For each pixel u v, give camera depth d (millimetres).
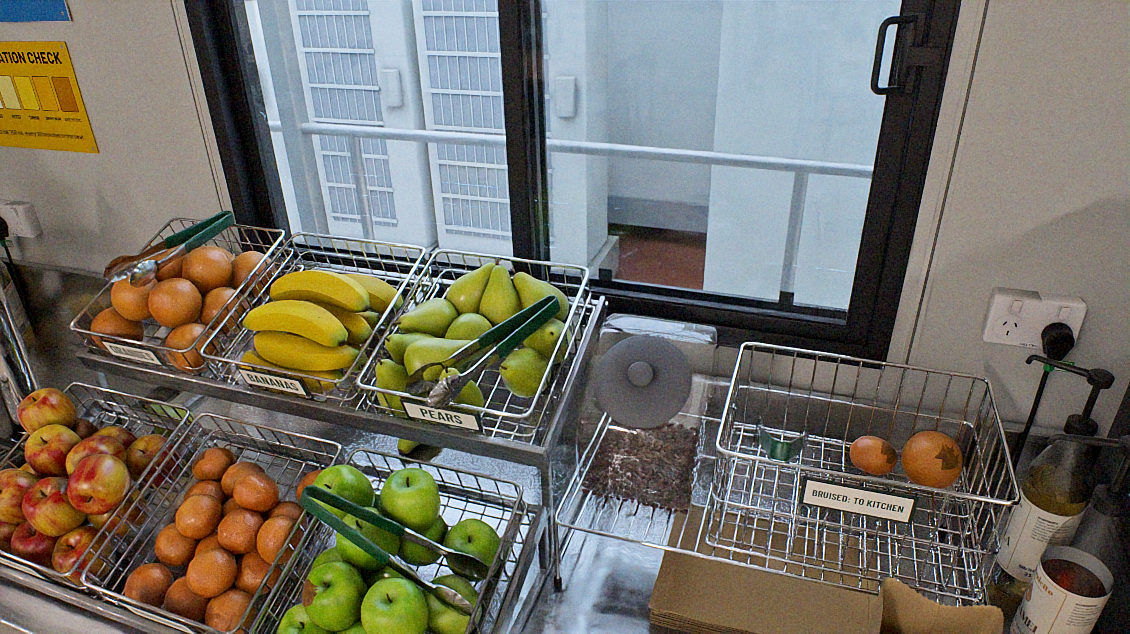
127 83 1314
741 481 1188
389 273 1241
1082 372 834
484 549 885
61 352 1578
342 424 1035
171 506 1054
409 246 1150
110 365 1137
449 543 892
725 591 953
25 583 983
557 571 998
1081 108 867
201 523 945
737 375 1003
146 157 1384
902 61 897
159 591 921
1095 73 845
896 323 1072
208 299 1131
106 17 1259
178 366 1089
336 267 1269
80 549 943
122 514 989
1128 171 882
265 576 872
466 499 1000
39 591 1007
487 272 1096
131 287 1107
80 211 1516
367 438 1303
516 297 1079
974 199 957
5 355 1208
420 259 1125
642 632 944
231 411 1379
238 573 917
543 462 941
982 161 932
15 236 1627
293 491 1186
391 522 852
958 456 933
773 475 1199
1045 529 899
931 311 1047
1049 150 901
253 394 1052
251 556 928
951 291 1024
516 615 971
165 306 1079
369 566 860
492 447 952
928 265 1017
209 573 884
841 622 906
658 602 942
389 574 870
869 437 985
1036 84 871
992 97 894
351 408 1047
